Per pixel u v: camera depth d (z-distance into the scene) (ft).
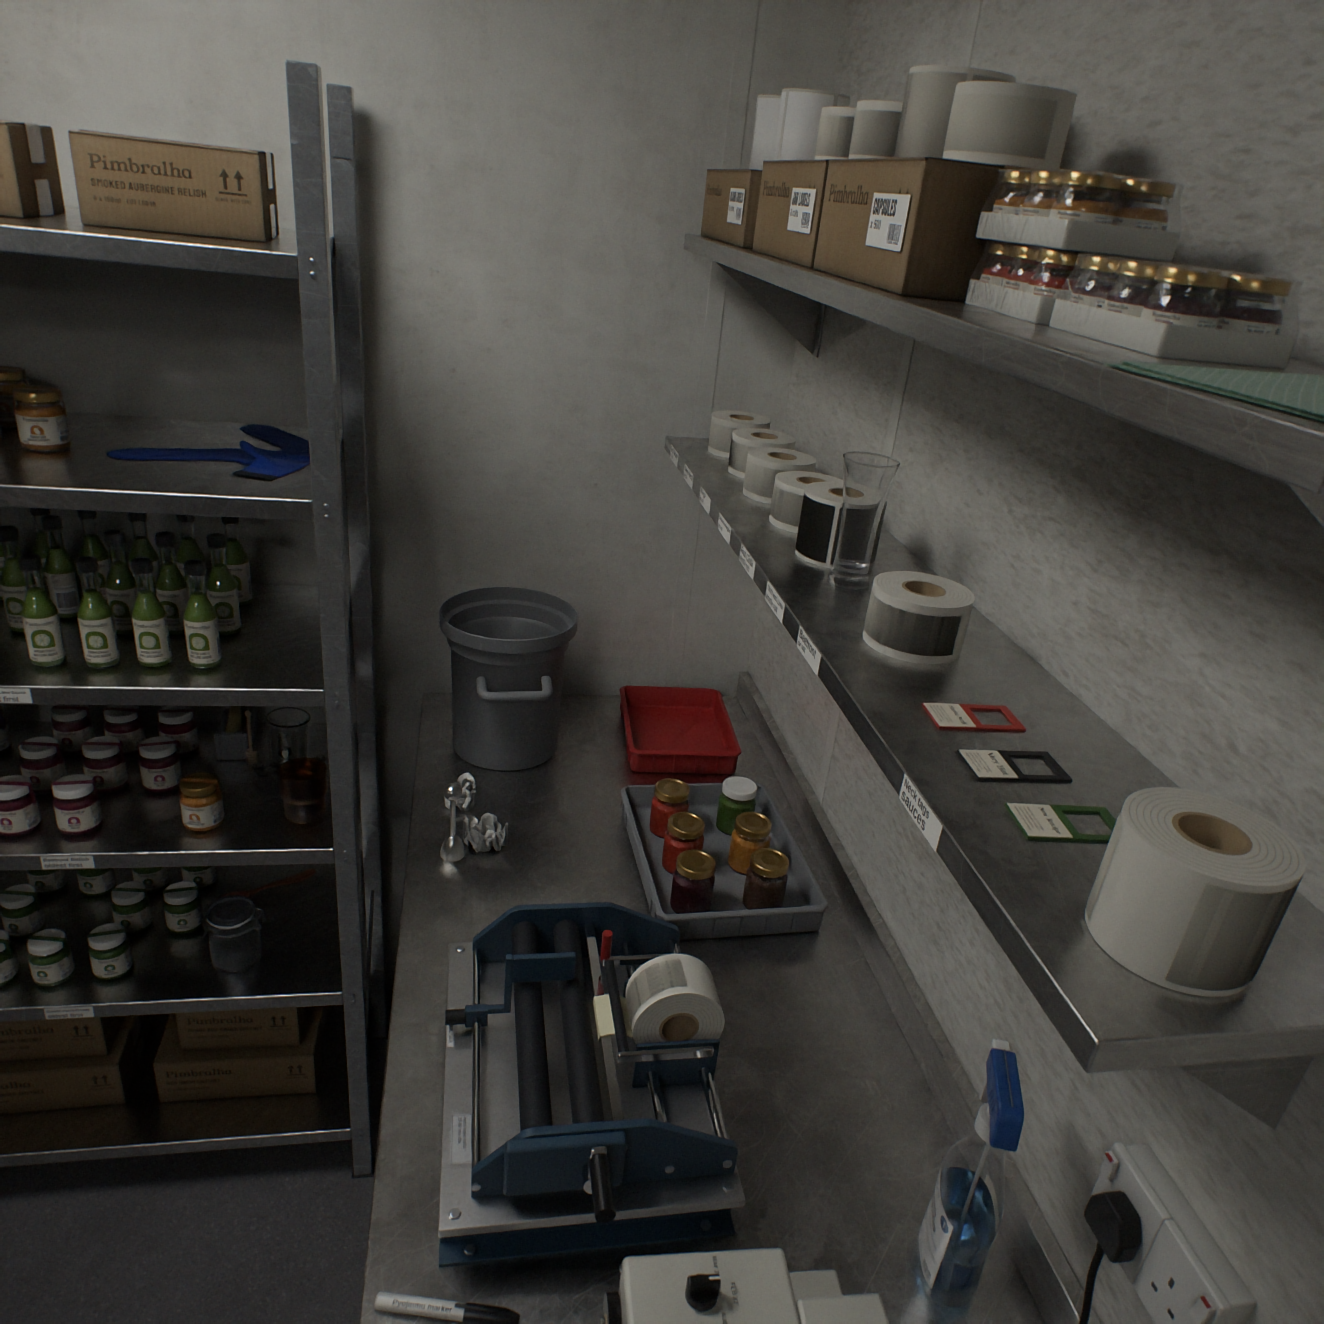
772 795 5.938
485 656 5.496
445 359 5.779
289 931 6.343
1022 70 3.591
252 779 5.980
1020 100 2.751
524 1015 3.605
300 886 6.742
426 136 5.263
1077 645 3.221
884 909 4.684
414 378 5.796
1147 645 2.887
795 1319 2.329
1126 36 3.017
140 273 5.314
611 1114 3.290
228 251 4.085
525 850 5.200
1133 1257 2.721
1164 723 2.812
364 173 5.289
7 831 5.231
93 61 4.876
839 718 5.288
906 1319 3.184
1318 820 2.296
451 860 5.049
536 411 6.004
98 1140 6.189
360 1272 6.080
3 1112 6.273
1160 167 2.860
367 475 5.852
